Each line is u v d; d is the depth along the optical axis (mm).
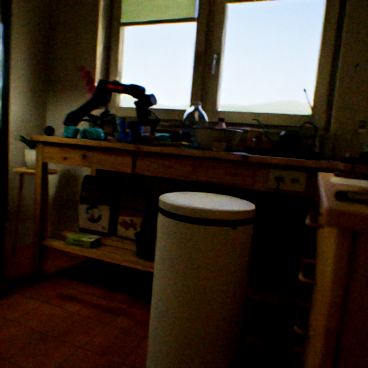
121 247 1936
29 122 2432
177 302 1064
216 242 1022
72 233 2127
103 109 2506
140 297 1843
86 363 1275
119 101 2495
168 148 1523
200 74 2190
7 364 1234
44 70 2503
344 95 1605
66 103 2496
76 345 1378
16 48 2255
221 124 1929
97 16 2334
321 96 1917
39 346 1352
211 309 1048
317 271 793
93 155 1730
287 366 869
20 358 1272
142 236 1867
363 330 425
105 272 2141
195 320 1051
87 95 2417
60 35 2471
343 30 1870
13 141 2323
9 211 2364
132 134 1716
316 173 1318
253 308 1825
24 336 1409
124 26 2365
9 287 1831
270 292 1494
